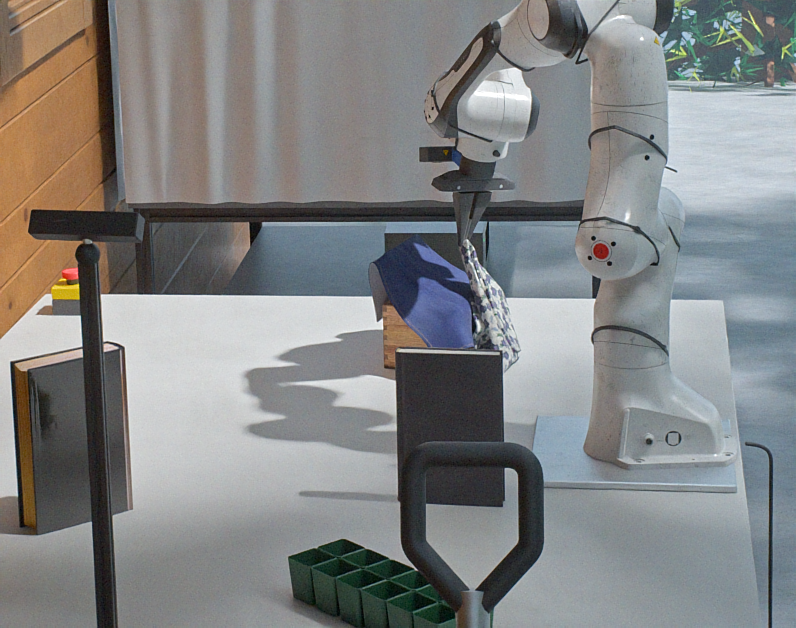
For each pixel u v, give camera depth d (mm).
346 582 2755
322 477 3258
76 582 2903
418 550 2068
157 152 5426
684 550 2944
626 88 3133
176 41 5361
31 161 4748
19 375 3037
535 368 3750
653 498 3134
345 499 3166
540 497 2061
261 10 5312
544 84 5266
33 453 3042
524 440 3391
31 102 4752
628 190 3144
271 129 5383
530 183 5331
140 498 3199
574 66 5255
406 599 2690
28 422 3042
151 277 5534
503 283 6600
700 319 4009
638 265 3138
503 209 5385
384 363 3772
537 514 2058
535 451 3306
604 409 3253
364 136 5352
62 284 4185
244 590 2856
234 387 3699
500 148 3668
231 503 3166
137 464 3342
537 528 2057
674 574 2866
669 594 2804
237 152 5405
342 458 3337
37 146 4802
